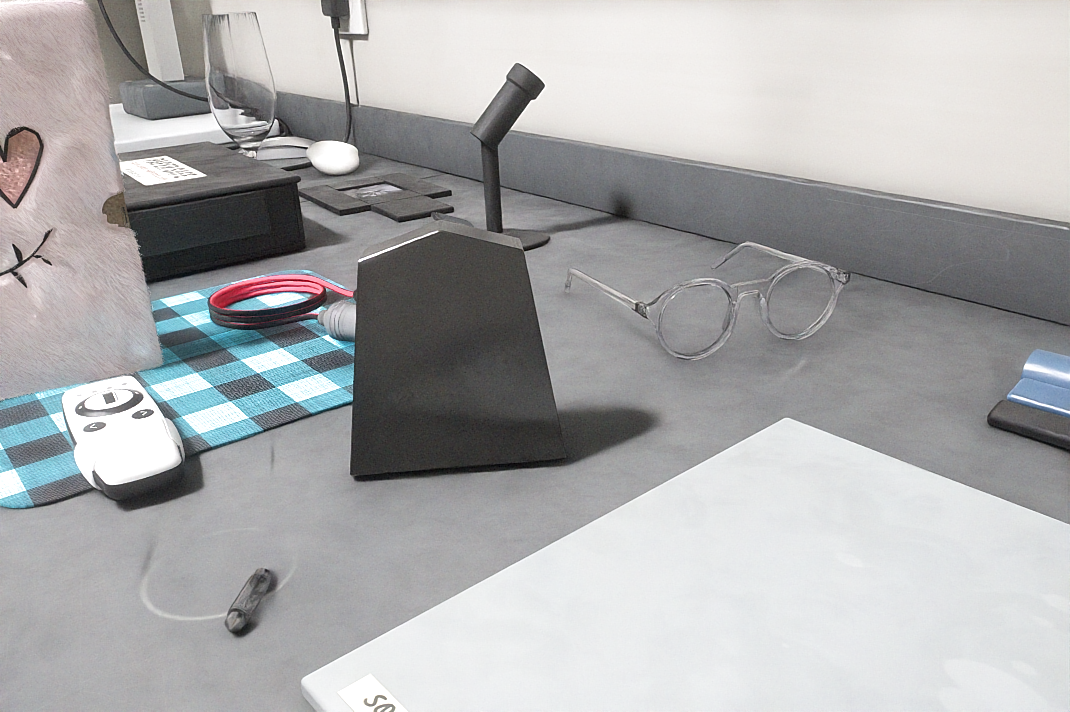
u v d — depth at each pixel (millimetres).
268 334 594
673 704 274
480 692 282
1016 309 574
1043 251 551
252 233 743
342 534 380
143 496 416
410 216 859
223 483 423
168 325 618
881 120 628
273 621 330
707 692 278
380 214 889
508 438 417
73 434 443
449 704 278
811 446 415
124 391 470
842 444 416
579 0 829
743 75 709
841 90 646
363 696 283
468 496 403
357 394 406
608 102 836
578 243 765
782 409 468
